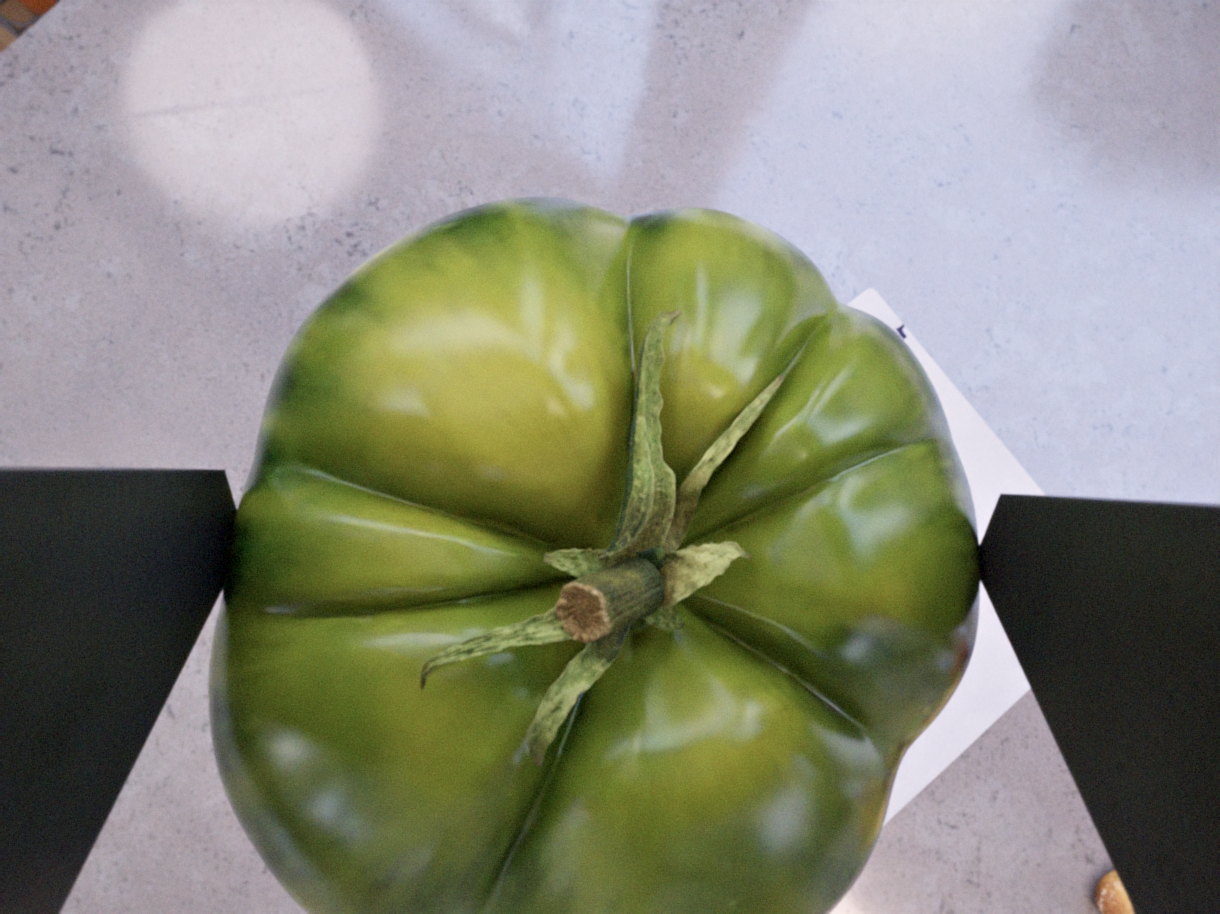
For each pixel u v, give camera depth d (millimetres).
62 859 70
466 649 77
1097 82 310
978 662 268
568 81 289
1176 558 69
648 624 88
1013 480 280
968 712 265
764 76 297
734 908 85
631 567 85
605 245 95
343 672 82
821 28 303
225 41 280
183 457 256
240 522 94
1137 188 304
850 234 290
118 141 270
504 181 281
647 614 87
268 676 86
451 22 289
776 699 86
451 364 80
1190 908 66
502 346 80
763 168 291
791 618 87
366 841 81
